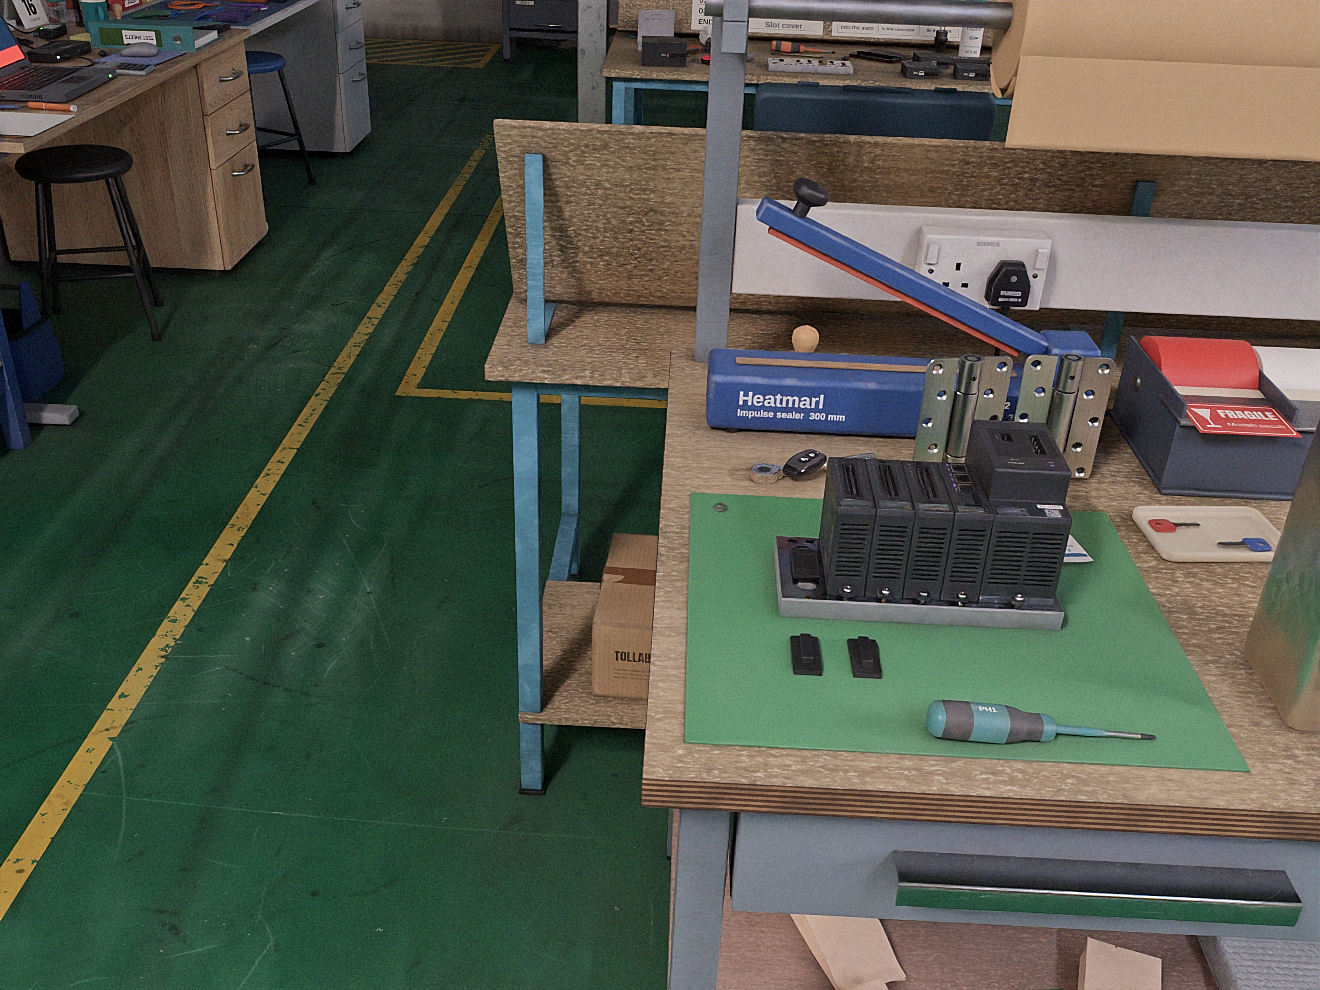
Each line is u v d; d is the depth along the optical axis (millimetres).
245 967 1760
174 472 3005
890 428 1360
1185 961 1581
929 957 1572
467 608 2551
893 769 904
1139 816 887
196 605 2524
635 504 2951
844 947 1545
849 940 1551
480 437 3226
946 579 1052
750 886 974
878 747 922
